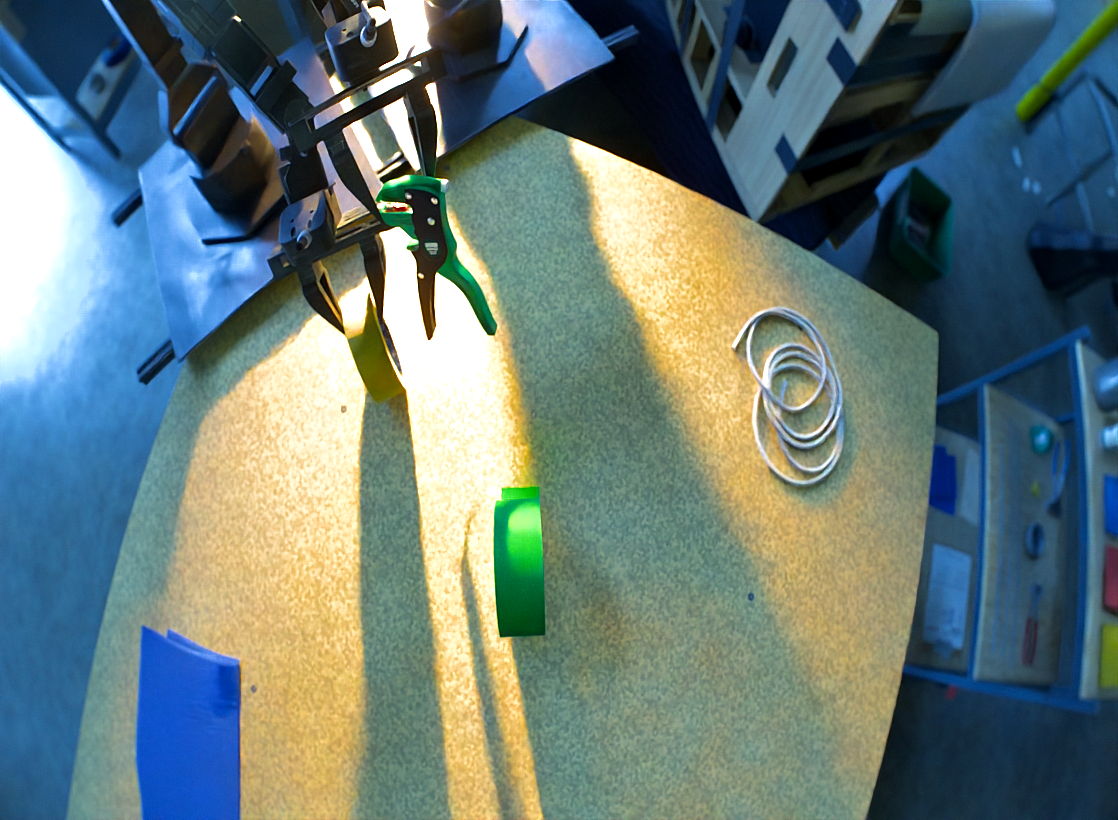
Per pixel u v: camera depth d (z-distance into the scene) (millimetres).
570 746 506
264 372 581
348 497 554
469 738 500
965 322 1752
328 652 509
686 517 576
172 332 557
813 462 603
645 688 527
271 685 492
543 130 694
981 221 1915
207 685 478
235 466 550
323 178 432
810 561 572
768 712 525
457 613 533
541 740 505
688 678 532
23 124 1716
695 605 552
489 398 594
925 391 642
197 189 601
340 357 593
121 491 1349
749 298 652
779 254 673
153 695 465
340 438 569
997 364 1721
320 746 481
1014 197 2004
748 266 664
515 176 671
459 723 504
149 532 517
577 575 553
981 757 1314
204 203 596
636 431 597
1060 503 1013
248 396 572
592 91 1851
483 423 587
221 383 573
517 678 521
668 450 594
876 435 619
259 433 562
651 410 604
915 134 1277
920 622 1245
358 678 506
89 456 1361
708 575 562
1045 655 903
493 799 485
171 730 457
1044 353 872
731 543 572
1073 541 1550
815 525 584
